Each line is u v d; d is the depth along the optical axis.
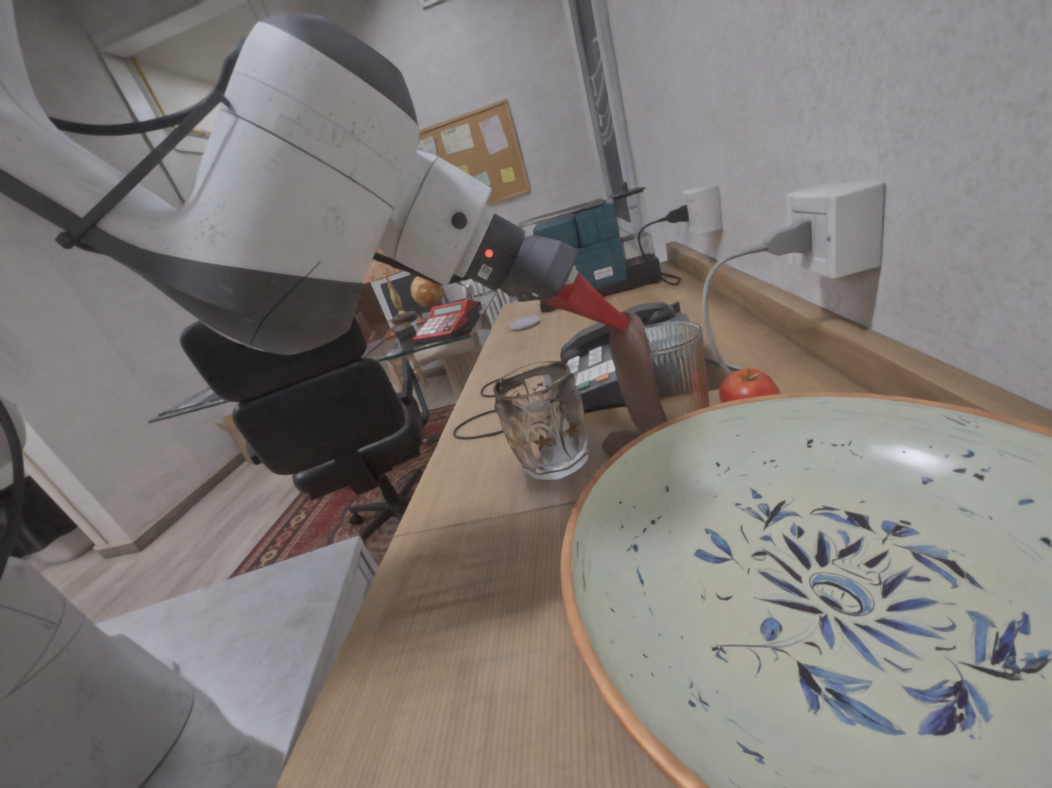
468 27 2.782
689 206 0.876
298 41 0.200
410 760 0.261
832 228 0.419
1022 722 0.190
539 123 2.989
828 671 0.229
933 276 0.370
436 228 0.314
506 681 0.287
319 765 0.273
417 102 2.978
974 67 0.295
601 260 1.069
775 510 0.333
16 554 2.547
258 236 0.215
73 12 2.858
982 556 0.257
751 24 0.565
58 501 2.381
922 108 0.342
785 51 0.505
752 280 0.728
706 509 0.350
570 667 0.283
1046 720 0.188
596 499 0.337
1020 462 0.270
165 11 2.828
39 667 0.348
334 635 0.494
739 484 0.361
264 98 0.203
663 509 0.351
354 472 1.527
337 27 0.217
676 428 0.387
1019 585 0.238
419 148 3.090
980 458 0.287
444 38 2.814
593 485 0.340
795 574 0.283
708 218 0.838
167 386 2.890
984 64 0.288
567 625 0.311
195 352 1.208
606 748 0.238
